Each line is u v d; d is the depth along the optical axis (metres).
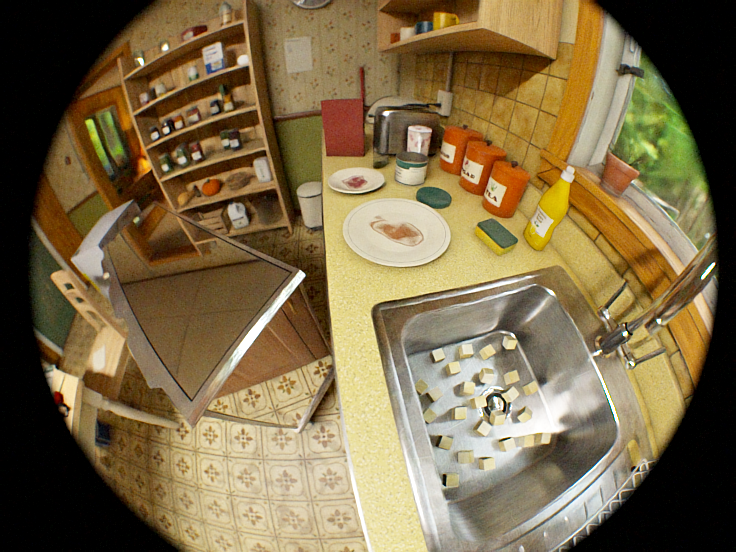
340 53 1.125
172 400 0.242
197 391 0.264
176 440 0.729
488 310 0.421
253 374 0.398
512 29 0.247
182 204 1.424
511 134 0.563
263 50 0.976
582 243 0.388
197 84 0.892
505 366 0.458
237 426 0.877
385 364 0.307
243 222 1.780
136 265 0.454
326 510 0.628
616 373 0.242
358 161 0.803
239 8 0.661
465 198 0.625
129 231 0.585
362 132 0.758
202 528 0.390
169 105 0.990
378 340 0.333
